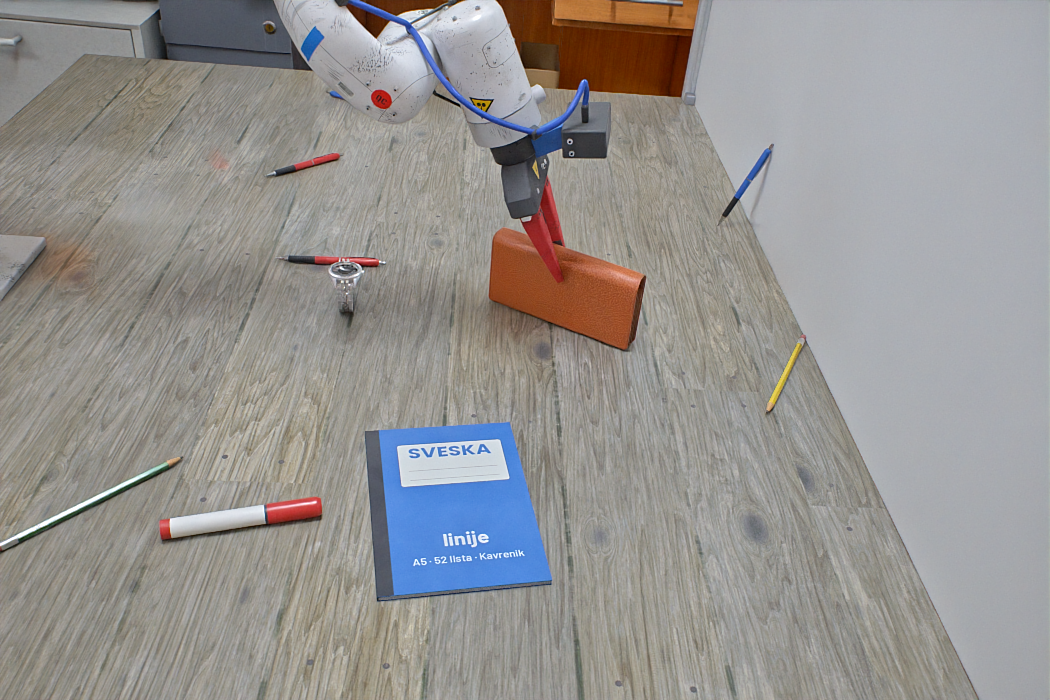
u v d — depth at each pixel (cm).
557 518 85.6
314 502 82.3
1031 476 67.9
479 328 110.0
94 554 78.0
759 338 113.1
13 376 96.0
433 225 130.1
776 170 128.0
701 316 116.2
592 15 205.1
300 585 77.0
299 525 82.3
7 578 75.3
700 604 78.7
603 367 105.6
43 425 90.3
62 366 98.0
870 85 99.0
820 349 108.8
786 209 123.0
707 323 115.0
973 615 74.5
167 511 82.5
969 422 76.4
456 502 85.4
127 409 93.2
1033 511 67.5
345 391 98.3
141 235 121.4
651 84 258.2
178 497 84.0
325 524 82.7
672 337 111.8
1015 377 70.5
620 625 76.2
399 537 81.3
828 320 106.9
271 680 69.6
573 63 255.0
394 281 117.1
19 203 125.6
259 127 152.9
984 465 74.0
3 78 190.3
